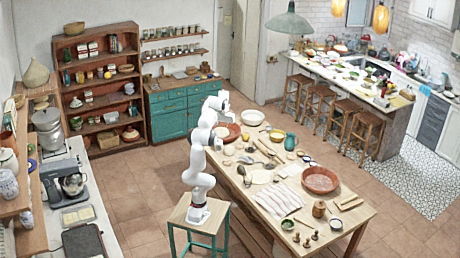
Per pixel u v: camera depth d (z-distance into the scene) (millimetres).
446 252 3141
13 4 3143
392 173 4444
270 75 5813
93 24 3863
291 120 5607
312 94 5509
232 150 3221
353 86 4573
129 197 3872
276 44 5552
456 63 4606
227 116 2794
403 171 4486
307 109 5891
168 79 4638
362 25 6211
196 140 2368
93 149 4486
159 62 4622
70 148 3068
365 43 6184
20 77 3547
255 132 3618
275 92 6063
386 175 4404
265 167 3108
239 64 6286
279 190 2772
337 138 4817
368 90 4483
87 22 3806
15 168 1556
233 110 5813
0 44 2344
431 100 4788
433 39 4893
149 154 4632
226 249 3085
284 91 5598
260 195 2738
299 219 2521
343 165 4587
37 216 1761
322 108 5549
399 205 3875
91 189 2659
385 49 5897
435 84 4705
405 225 3570
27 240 1590
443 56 4806
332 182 2919
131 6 4011
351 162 4653
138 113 4677
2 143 1621
